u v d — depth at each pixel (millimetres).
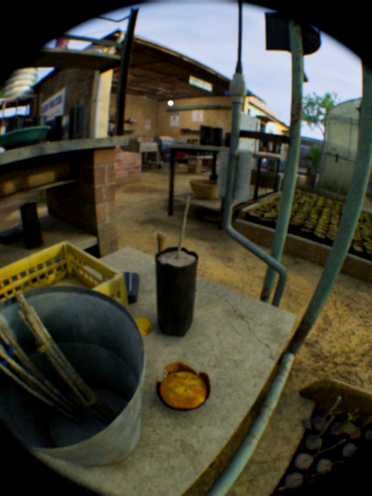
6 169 933
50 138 1046
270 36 448
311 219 1974
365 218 2584
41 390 245
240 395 390
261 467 450
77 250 612
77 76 2796
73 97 3029
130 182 4159
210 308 634
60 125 933
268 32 443
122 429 176
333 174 4423
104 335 314
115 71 4058
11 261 739
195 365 458
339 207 2870
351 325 1040
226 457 495
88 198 939
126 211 2563
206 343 517
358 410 556
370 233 1984
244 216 2020
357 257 1485
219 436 308
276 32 429
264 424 545
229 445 536
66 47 497
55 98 3351
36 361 289
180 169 6475
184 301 484
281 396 706
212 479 421
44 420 262
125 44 640
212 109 6988
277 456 481
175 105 7785
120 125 841
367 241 1731
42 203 2918
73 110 789
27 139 592
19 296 245
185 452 276
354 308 1173
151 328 544
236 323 583
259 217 2004
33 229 813
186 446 287
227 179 680
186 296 481
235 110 576
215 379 426
